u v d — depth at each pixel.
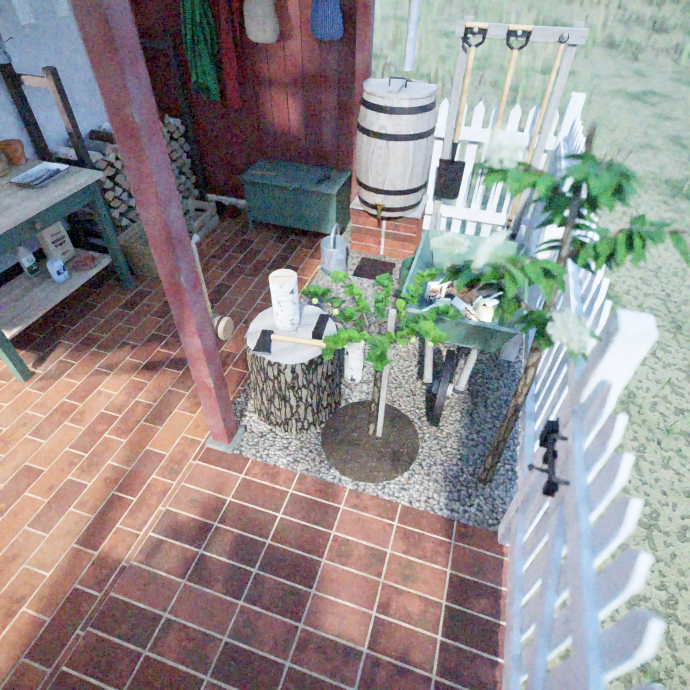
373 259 3.328
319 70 3.051
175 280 1.479
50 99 2.787
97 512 1.901
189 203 3.620
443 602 1.669
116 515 1.889
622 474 0.941
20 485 1.983
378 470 2.022
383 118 2.648
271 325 2.076
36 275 2.722
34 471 2.033
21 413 2.266
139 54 1.102
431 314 1.618
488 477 1.977
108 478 2.011
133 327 2.752
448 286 2.384
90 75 3.014
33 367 2.494
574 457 1.145
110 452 2.108
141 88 1.130
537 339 1.280
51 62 2.747
